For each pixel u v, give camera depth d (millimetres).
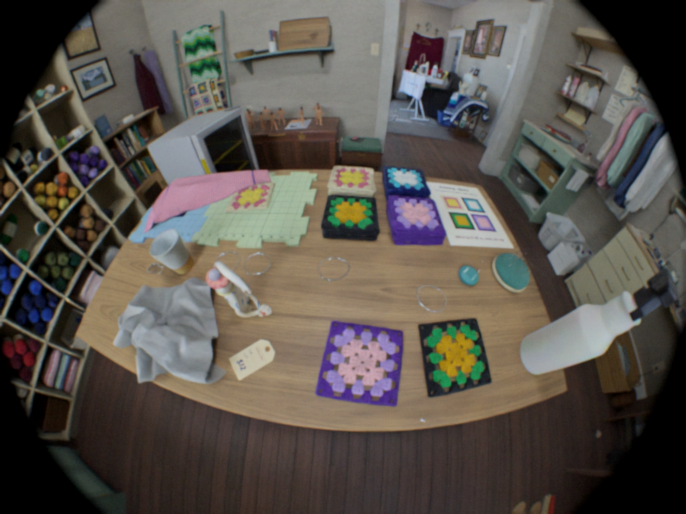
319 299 379
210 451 649
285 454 689
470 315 352
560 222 1429
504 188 2023
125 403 692
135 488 377
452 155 2454
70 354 647
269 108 1825
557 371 256
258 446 702
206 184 579
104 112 865
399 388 282
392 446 714
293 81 1597
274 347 323
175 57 1134
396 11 982
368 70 1484
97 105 766
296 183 595
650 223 492
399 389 281
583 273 1006
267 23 1101
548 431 595
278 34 1201
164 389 805
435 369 291
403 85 3376
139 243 471
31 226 455
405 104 4313
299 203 535
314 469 650
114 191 1158
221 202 550
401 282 401
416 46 3547
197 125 892
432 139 2784
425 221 447
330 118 1813
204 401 256
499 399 250
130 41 730
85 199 802
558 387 236
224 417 771
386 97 1674
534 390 246
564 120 1224
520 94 1308
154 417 693
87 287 844
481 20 1834
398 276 409
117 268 413
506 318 342
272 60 1409
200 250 452
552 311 1067
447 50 3401
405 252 447
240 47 1262
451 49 3339
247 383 283
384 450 704
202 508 433
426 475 605
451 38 3094
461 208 547
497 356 298
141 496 358
